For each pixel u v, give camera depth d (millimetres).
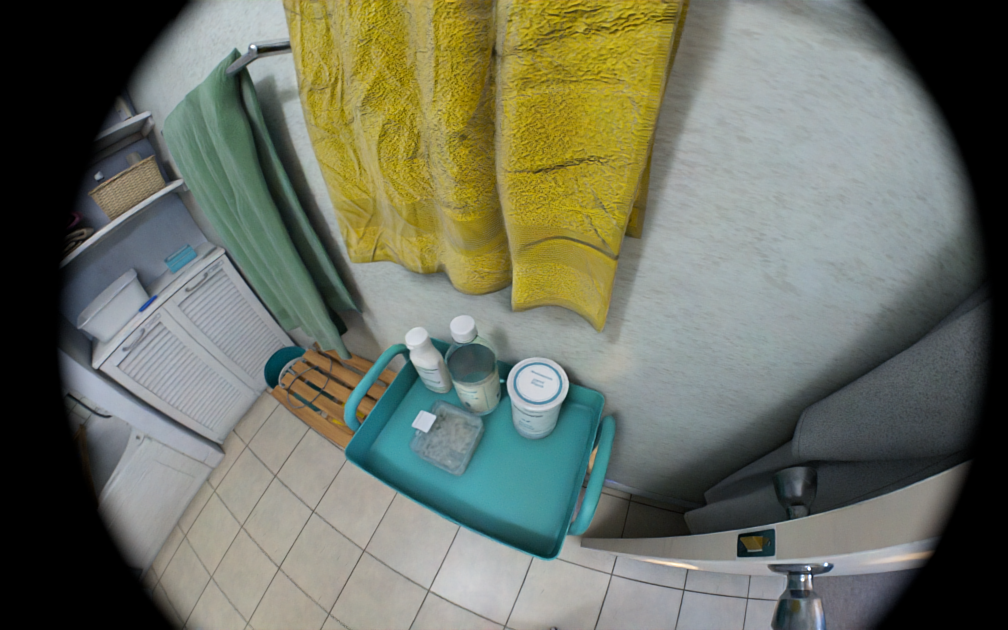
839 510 110
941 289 142
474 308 499
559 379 429
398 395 534
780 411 388
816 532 120
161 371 686
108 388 446
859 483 229
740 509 439
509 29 126
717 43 137
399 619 654
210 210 456
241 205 366
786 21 100
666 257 297
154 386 656
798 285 243
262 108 314
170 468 681
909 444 155
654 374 447
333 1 121
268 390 1262
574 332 447
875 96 98
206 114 234
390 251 341
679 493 857
